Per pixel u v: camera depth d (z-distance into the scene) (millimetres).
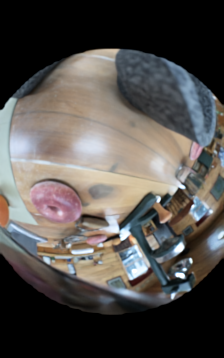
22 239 100
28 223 122
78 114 61
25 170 67
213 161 1536
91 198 146
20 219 102
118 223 278
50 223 151
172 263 1439
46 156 74
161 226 3094
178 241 137
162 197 288
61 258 902
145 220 317
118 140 97
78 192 126
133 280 949
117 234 403
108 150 101
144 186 184
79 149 87
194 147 151
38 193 76
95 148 94
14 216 87
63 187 97
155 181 192
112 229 305
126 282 923
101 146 95
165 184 226
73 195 106
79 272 921
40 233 168
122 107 70
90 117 68
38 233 165
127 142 103
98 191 141
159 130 104
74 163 95
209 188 1856
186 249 1598
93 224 168
